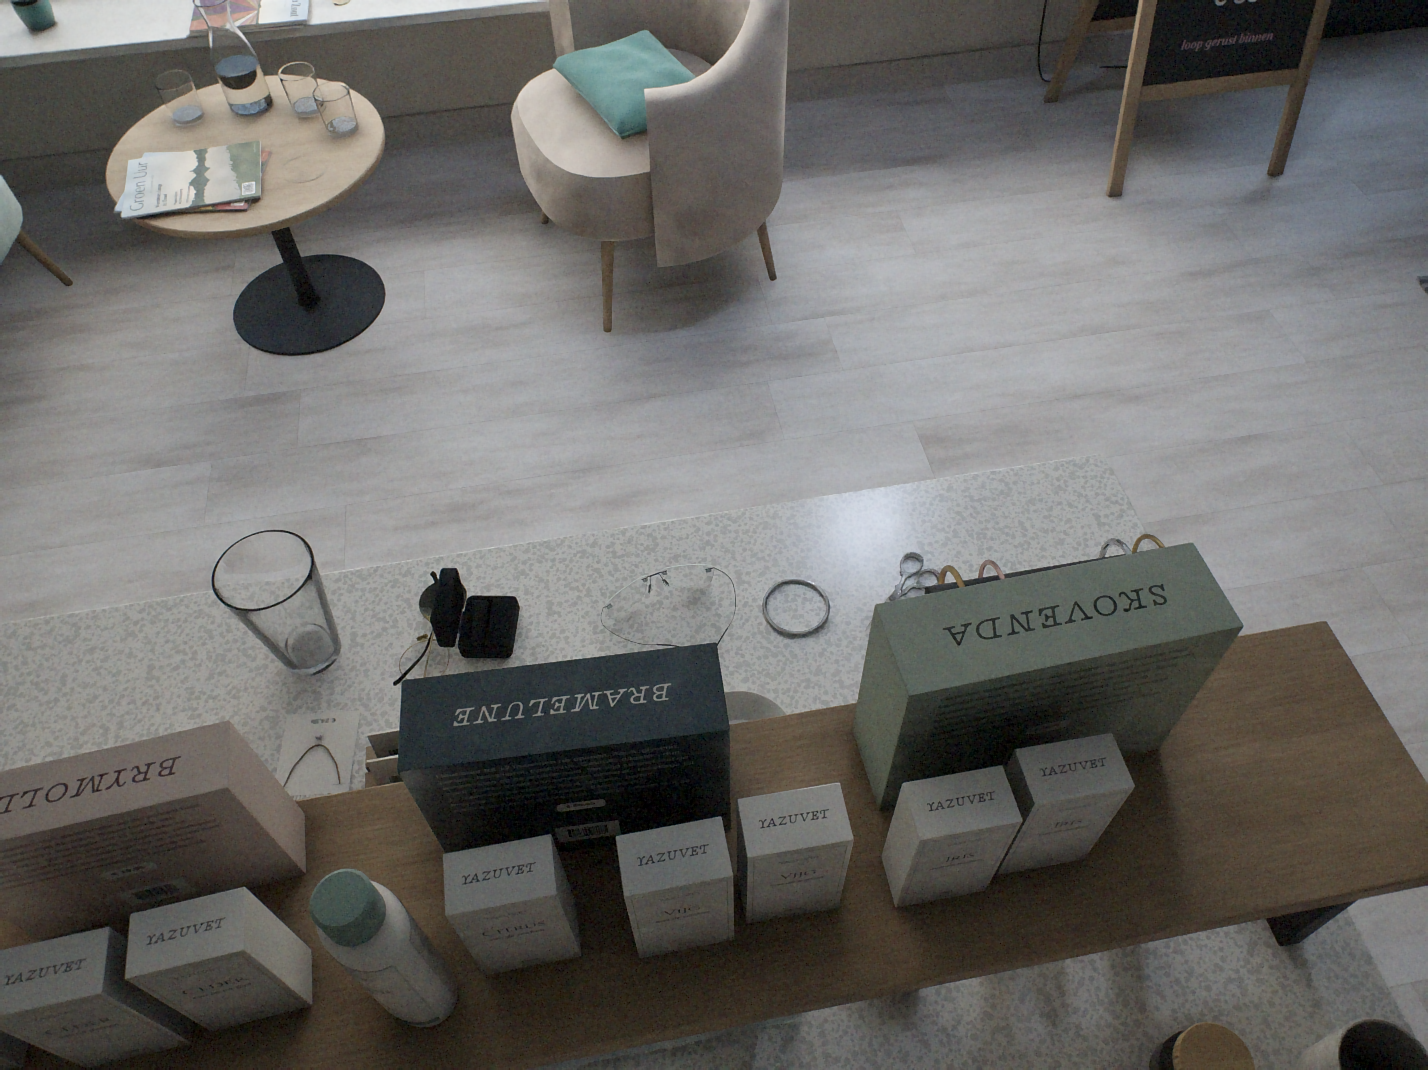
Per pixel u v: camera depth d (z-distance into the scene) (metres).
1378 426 2.468
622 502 2.360
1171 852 0.730
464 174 3.094
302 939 0.702
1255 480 2.376
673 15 2.623
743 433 2.478
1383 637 2.131
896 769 0.698
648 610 1.117
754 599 1.123
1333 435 2.453
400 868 0.729
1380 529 2.291
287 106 2.504
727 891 0.623
